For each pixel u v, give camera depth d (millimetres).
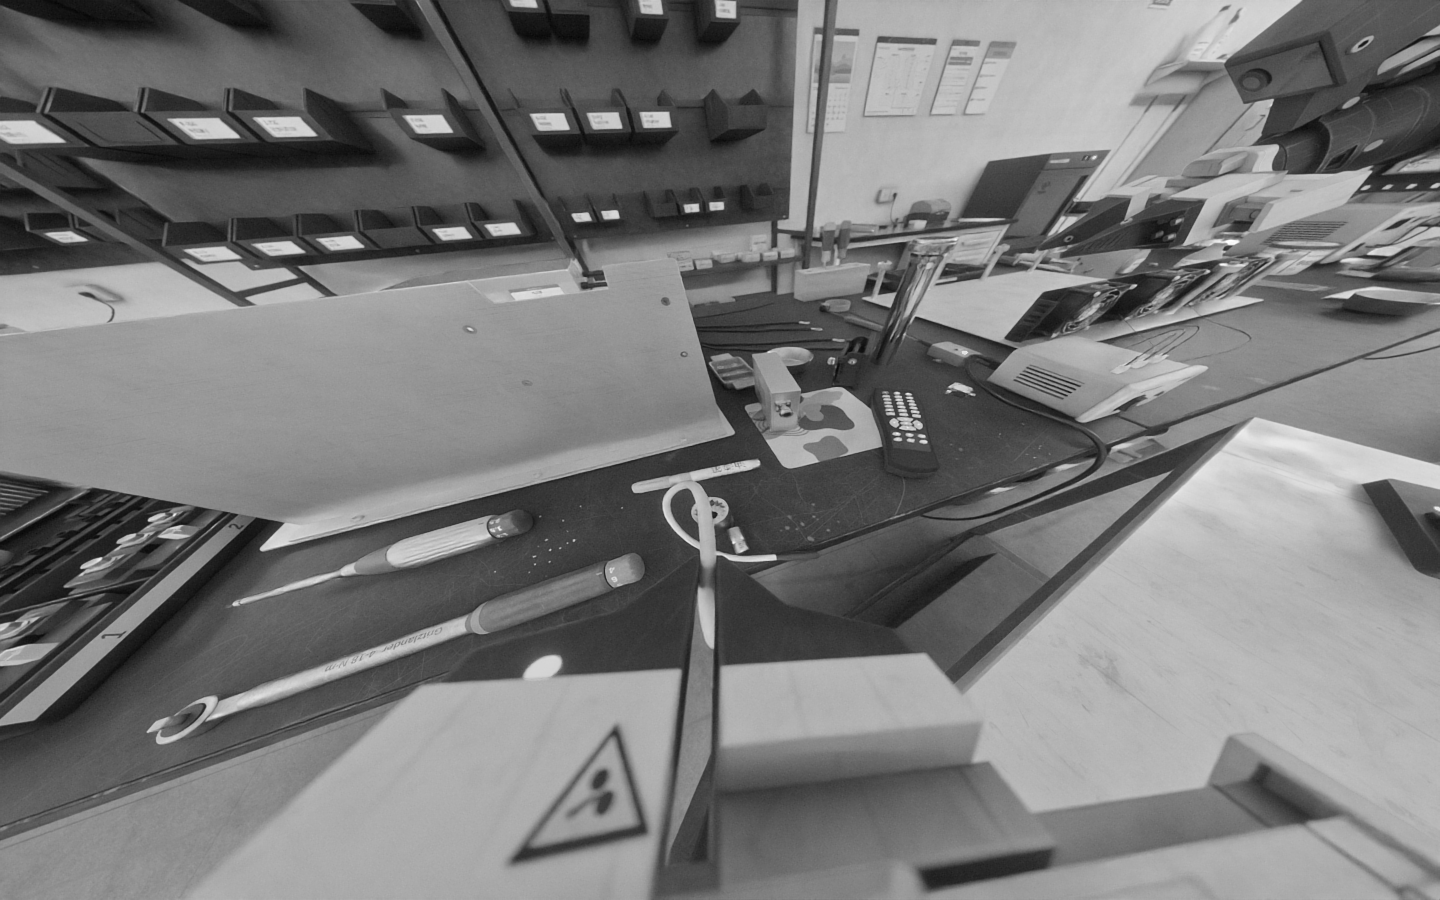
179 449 187
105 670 193
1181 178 232
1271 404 1363
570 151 1330
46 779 158
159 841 563
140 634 208
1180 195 215
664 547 243
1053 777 152
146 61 902
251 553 264
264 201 1180
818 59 1526
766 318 691
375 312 162
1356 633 190
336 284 1655
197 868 536
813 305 749
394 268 1677
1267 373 386
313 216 1191
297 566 250
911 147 1996
